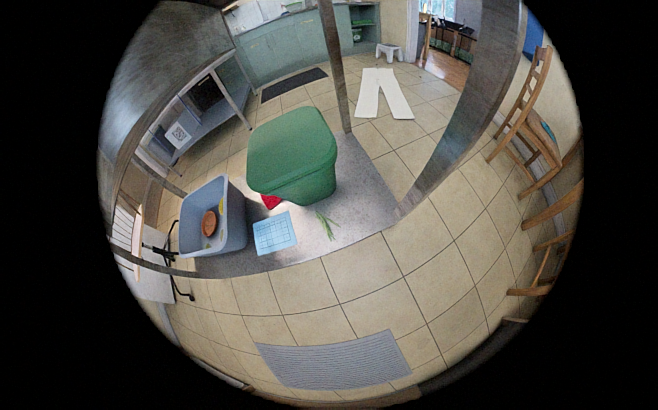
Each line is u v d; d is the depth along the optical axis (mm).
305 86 1482
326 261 561
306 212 501
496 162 647
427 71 1415
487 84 65
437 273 440
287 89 1524
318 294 476
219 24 155
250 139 374
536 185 303
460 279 385
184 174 1087
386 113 1022
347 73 1526
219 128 1400
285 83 1654
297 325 382
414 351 215
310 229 465
